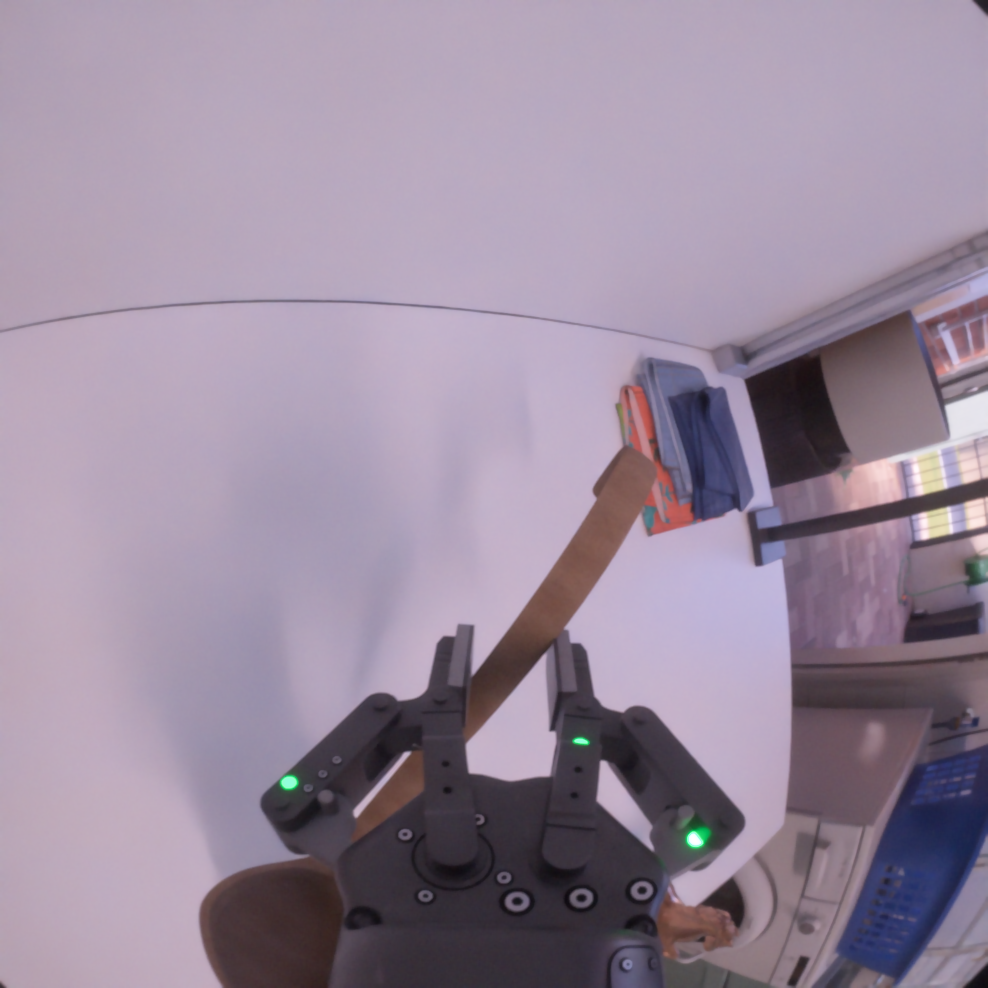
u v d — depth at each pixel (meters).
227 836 0.198
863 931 0.364
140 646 0.205
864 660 0.960
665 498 0.391
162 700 0.204
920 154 0.133
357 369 0.298
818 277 0.320
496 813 0.104
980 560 2.218
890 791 0.474
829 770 0.658
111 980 0.088
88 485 0.206
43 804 0.137
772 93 0.133
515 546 0.326
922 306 0.676
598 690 0.335
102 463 0.212
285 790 0.103
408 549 0.292
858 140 0.146
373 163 0.182
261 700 0.232
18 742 0.143
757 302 0.373
